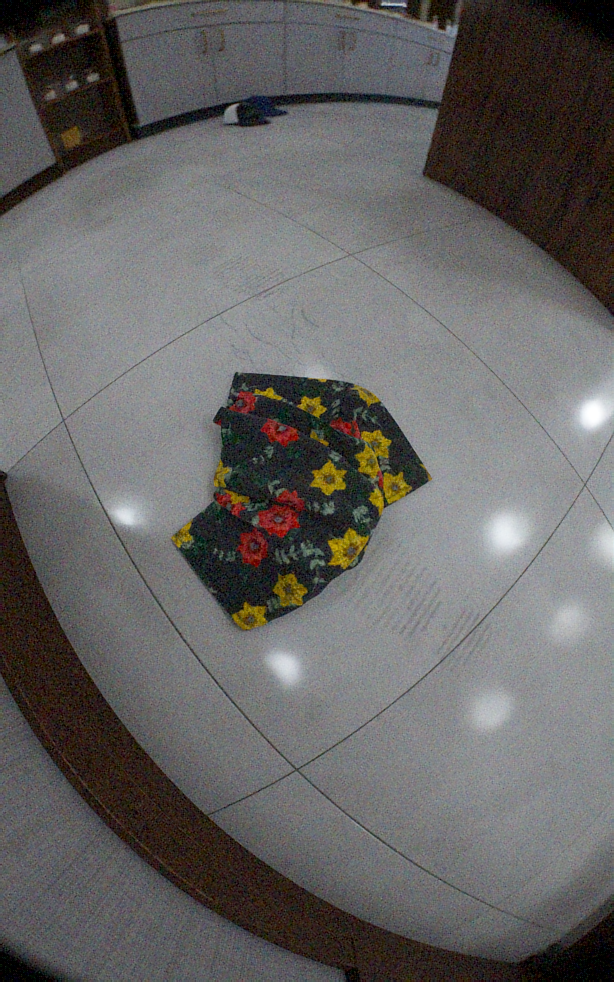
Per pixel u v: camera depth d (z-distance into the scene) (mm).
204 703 344
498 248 606
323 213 609
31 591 344
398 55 811
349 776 317
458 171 634
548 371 492
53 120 646
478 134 476
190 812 276
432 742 329
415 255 567
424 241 587
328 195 642
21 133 476
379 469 401
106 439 437
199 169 719
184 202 638
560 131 297
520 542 404
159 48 439
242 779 314
